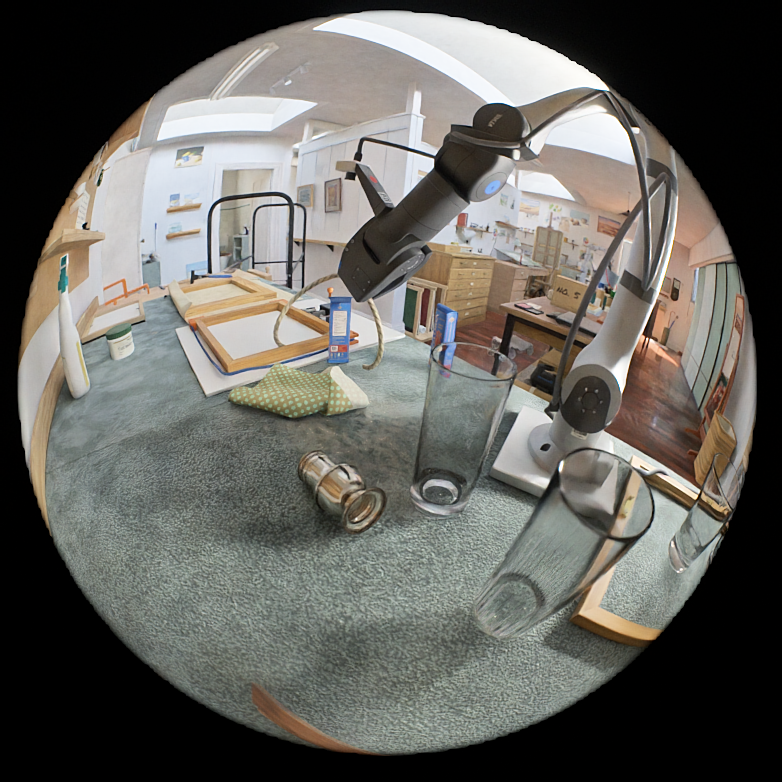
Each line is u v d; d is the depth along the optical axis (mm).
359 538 244
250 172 4856
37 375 238
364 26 787
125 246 1136
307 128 2939
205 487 264
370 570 217
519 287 4277
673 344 4855
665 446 1727
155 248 3092
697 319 3128
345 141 2535
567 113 178
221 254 5688
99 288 1032
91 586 98
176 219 3192
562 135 2381
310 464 272
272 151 3662
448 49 1265
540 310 1573
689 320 4312
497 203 4411
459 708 104
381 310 2938
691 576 126
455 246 3095
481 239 4495
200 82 989
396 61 1341
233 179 5447
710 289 2245
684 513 232
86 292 739
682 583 130
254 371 469
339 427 379
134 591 135
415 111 1936
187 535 210
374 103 2401
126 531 186
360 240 389
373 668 140
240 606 167
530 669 127
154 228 2994
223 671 108
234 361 451
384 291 442
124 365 455
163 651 96
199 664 104
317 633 162
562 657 128
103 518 183
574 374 260
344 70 1522
